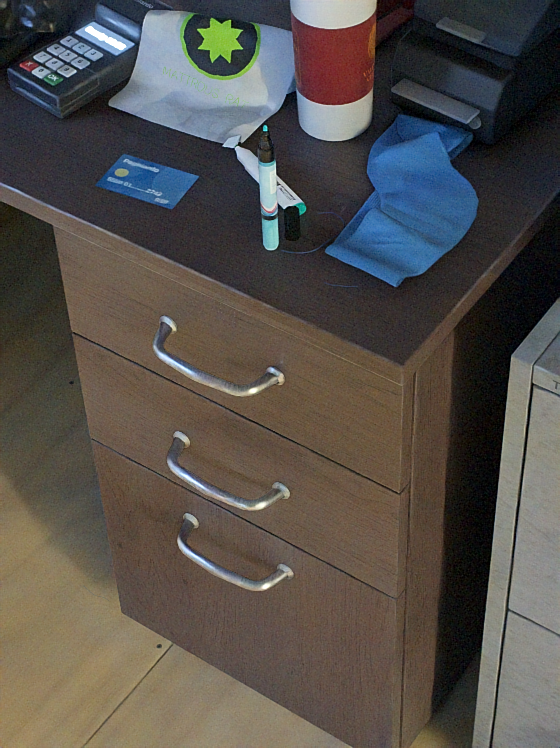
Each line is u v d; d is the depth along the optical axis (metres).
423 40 1.554
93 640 2.043
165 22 1.601
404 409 1.422
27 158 1.565
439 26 1.530
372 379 1.416
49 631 2.055
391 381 1.402
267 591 1.770
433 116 1.576
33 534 2.168
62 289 2.513
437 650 1.819
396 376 1.360
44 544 2.155
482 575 1.852
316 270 1.436
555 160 1.535
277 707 1.964
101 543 2.153
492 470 1.718
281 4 1.742
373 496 1.530
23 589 2.104
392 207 1.486
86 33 1.661
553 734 1.719
